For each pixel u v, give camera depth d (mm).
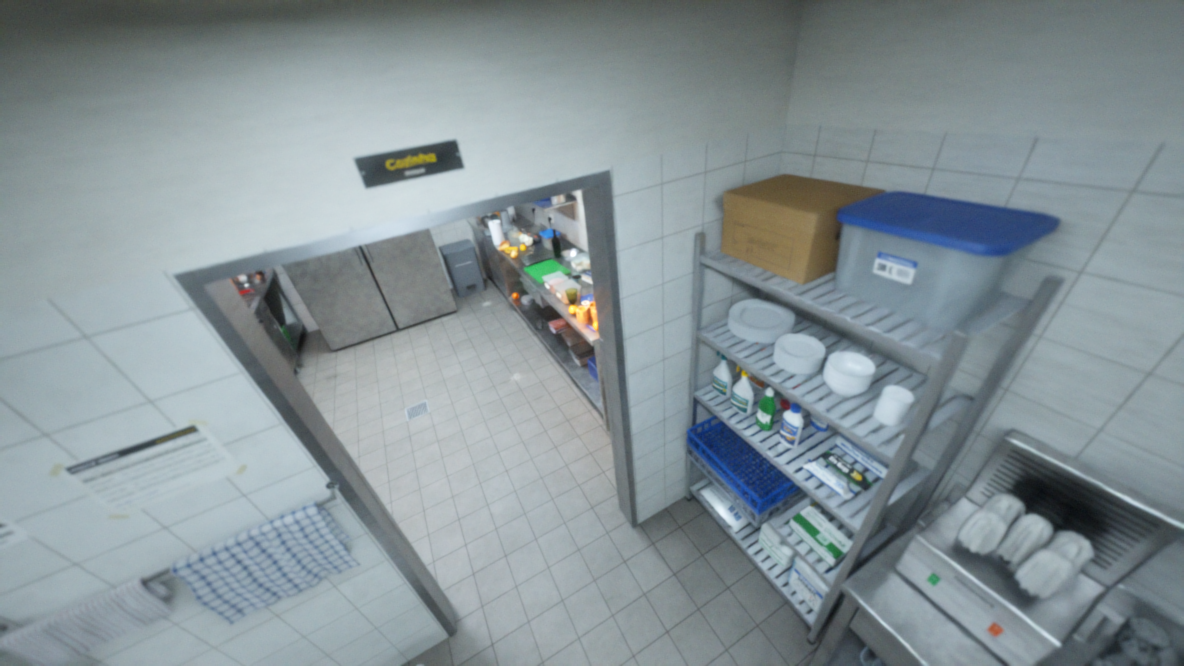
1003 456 1162
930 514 1475
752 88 1426
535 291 3412
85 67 740
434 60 971
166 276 924
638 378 1857
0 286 814
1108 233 957
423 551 2497
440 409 3581
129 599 1149
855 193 1291
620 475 2302
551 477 2842
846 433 1285
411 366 4196
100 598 1116
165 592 1217
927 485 1537
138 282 907
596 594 2179
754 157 1575
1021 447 1116
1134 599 1136
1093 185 952
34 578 1081
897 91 1222
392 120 986
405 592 1784
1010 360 1177
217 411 1101
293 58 858
